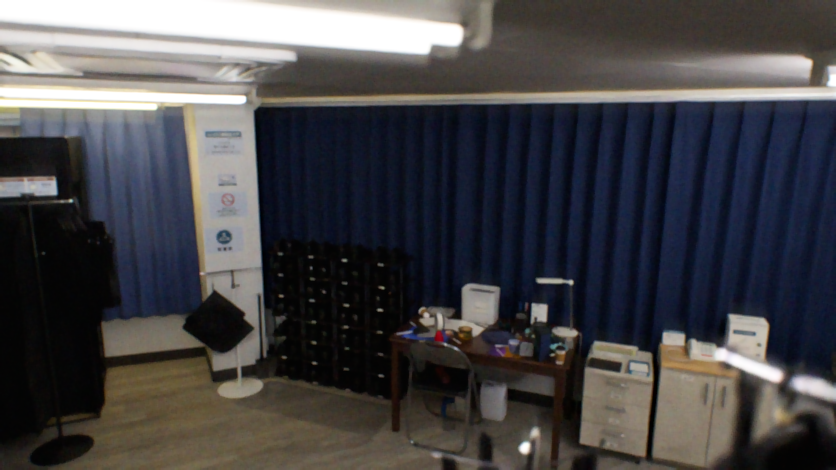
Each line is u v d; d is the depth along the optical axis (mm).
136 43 1655
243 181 4501
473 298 4074
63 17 859
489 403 4080
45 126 4401
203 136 4300
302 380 4742
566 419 4126
